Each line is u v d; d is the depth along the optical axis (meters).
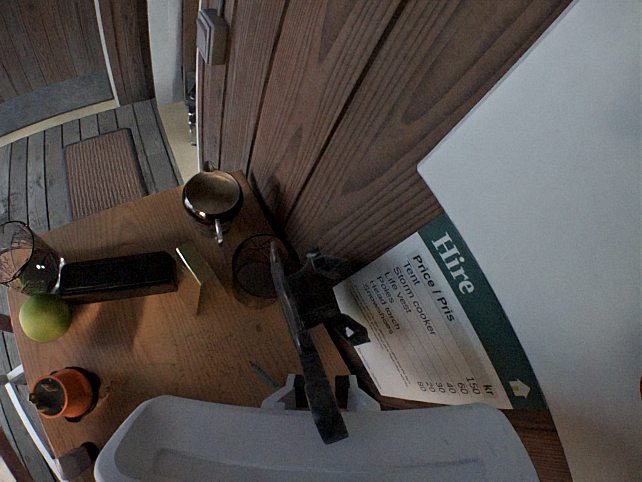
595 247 0.090
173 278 0.327
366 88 0.209
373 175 0.236
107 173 1.298
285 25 0.259
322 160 0.300
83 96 1.333
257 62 0.329
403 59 0.169
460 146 0.136
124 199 1.279
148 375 0.311
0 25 0.638
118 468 0.074
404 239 0.232
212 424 0.116
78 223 0.355
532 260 0.121
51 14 0.795
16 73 0.907
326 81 0.238
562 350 0.114
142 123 1.506
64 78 1.148
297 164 0.340
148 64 1.369
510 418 0.185
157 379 0.313
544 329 0.123
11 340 0.829
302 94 0.277
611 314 0.088
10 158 1.122
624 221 0.076
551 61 0.080
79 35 0.997
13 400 0.617
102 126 1.408
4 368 0.766
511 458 0.082
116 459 0.079
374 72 0.195
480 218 0.141
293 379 0.170
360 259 0.298
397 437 0.107
